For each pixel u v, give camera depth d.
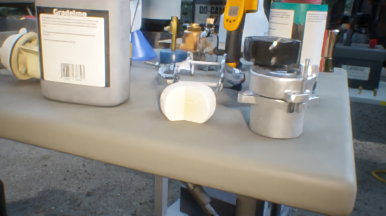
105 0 0.423
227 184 0.343
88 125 0.399
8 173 1.794
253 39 0.425
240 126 0.417
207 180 0.350
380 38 2.425
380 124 2.815
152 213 1.529
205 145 0.358
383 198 1.739
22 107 0.446
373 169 2.042
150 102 0.493
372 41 1.793
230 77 0.676
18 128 0.429
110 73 0.447
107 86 0.451
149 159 0.370
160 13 1.904
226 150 0.349
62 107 0.454
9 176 1.773
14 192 1.636
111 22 0.431
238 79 0.611
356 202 1.692
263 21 1.097
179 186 1.757
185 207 1.269
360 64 1.810
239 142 0.370
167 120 0.425
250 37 0.445
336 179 0.308
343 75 0.752
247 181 0.335
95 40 0.436
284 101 0.369
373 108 3.263
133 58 0.794
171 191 1.708
